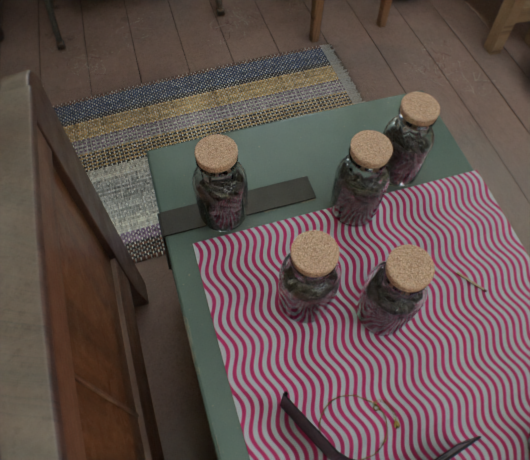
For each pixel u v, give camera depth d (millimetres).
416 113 526
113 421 536
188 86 1400
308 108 1355
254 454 465
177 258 572
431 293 552
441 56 1486
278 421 481
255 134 666
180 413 955
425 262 435
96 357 542
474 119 1357
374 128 675
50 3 1396
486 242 586
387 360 513
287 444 470
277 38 1513
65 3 1609
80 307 532
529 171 1267
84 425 431
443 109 1371
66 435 354
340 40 1512
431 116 525
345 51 1486
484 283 558
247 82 1404
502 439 471
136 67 1443
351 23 1556
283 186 621
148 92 1387
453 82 1429
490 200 617
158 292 1084
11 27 1549
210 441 930
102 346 584
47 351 343
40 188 461
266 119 1333
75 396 403
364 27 1548
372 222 598
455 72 1451
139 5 1597
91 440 437
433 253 578
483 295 551
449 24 1569
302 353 517
